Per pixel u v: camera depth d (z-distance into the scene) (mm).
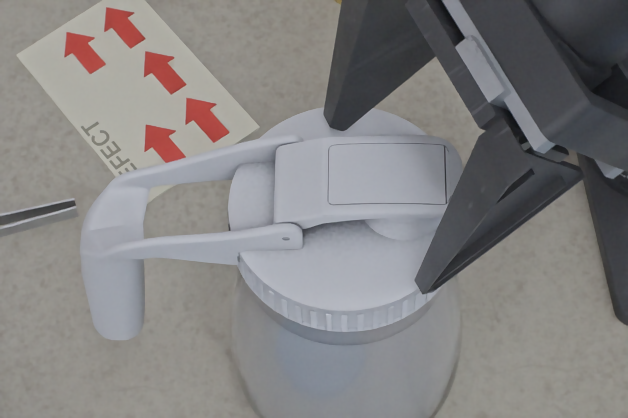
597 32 488
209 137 801
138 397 736
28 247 775
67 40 832
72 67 825
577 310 754
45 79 822
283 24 838
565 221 778
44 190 791
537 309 755
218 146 800
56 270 769
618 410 729
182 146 800
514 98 482
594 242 772
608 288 760
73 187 792
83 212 785
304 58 827
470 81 485
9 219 779
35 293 763
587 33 488
